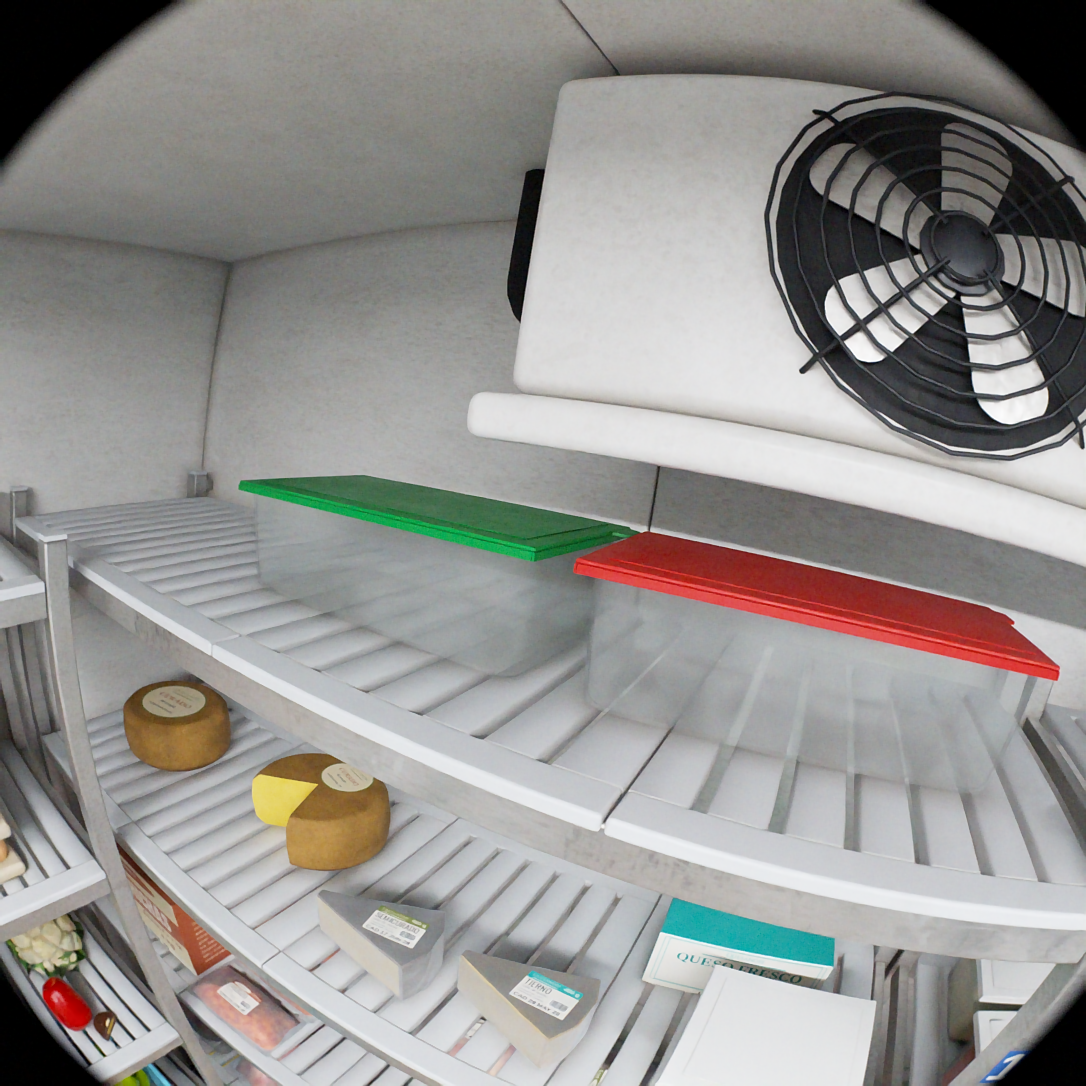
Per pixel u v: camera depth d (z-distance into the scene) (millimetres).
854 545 619
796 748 674
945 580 576
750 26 237
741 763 365
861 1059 346
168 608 471
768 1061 362
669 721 418
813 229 278
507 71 344
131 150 407
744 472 309
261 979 824
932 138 231
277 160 511
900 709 479
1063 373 227
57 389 730
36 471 730
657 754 369
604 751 365
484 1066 437
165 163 464
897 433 280
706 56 286
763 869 263
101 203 539
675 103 294
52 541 464
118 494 902
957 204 230
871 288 264
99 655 914
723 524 680
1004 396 236
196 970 773
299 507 957
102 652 920
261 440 982
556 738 376
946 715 465
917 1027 455
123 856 794
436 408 818
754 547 668
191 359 976
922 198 230
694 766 357
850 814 652
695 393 324
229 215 688
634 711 428
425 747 341
